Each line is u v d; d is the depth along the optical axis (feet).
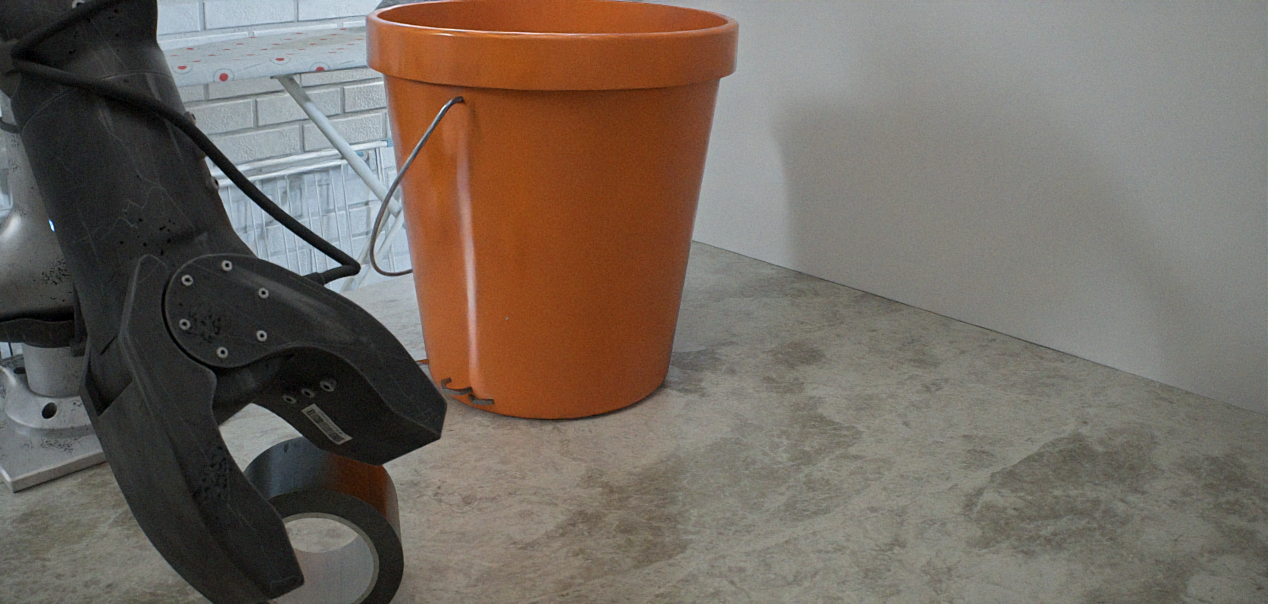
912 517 2.094
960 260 3.086
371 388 1.276
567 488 2.168
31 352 2.170
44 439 2.158
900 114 3.109
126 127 1.192
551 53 2.022
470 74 2.056
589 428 2.421
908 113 3.089
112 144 1.180
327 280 1.377
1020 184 2.898
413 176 2.306
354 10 7.838
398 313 3.038
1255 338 2.531
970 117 2.955
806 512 2.107
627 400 2.496
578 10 2.796
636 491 2.167
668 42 2.098
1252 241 2.485
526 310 2.304
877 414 2.531
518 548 1.955
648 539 2.001
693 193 2.416
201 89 7.125
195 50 5.854
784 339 2.957
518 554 1.936
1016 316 3.000
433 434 1.338
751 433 2.424
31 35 1.139
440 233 2.304
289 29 7.494
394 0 6.739
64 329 2.158
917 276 3.200
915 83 3.049
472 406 2.482
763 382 2.686
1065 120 2.762
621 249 2.288
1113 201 2.721
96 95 1.185
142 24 1.245
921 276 3.190
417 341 2.853
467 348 2.400
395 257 8.778
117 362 1.170
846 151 3.269
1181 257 2.625
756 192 3.548
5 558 1.795
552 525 2.034
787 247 3.514
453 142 2.176
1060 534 2.033
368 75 8.093
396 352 1.315
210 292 1.167
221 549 1.107
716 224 3.700
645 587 1.855
